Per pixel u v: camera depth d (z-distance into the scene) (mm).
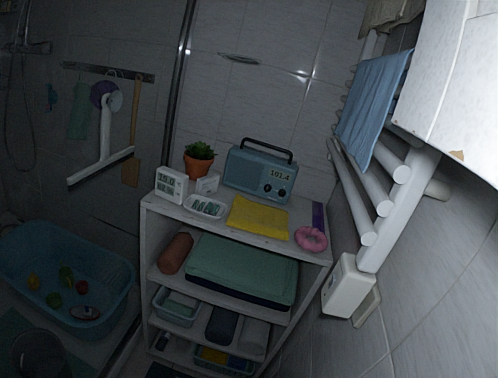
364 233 273
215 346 775
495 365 99
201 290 691
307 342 528
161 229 724
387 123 288
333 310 317
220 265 681
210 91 735
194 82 733
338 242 583
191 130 795
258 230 569
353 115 441
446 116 100
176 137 815
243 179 720
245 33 651
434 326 192
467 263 181
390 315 277
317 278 565
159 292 822
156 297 800
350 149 399
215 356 924
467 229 195
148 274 689
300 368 496
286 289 651
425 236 265
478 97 77
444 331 175
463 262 187
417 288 245
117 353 780
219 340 766
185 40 659
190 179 725
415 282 253
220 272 660
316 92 678
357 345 321
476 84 78
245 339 754
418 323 219
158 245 734
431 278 227
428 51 126
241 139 775
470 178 209
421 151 224
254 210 645
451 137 94
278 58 662
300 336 597
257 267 708
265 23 630
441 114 105
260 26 636
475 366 118
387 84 304
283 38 638
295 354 572
